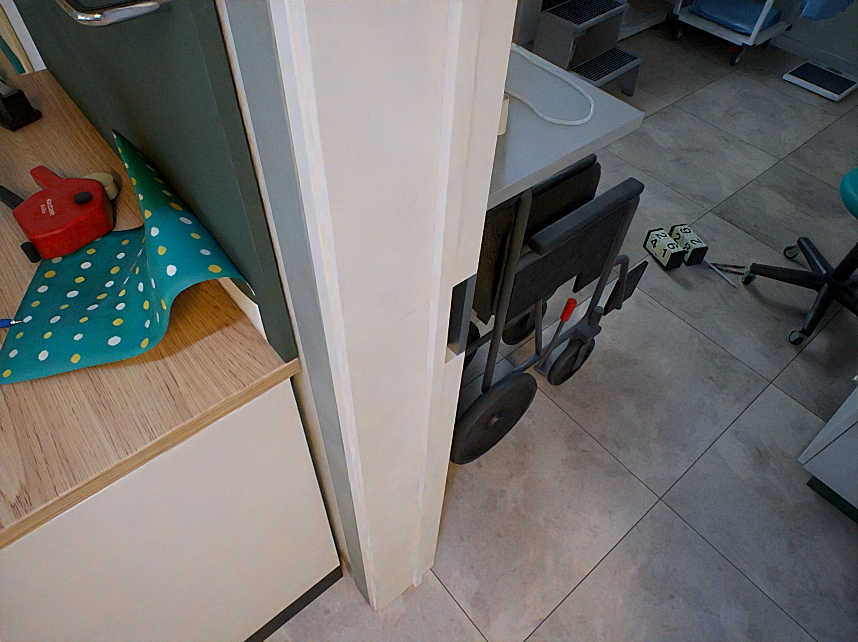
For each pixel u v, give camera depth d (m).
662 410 1.715
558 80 0.896
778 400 1.755
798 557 1.450
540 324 1.486
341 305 0.478
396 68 0.360
